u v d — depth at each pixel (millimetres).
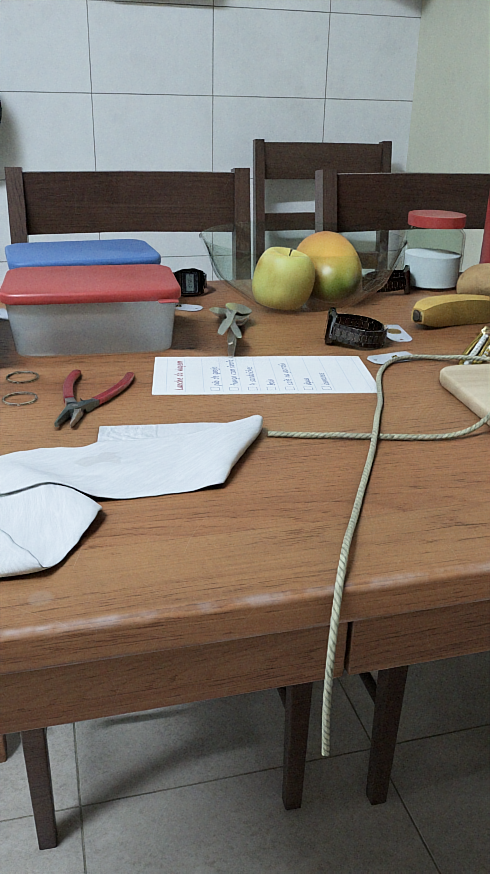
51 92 1812
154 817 1156
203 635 411
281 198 2060
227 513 494
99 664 468
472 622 535
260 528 478
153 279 789
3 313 908
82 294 734
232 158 1984
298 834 1135
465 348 830
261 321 908
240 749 1281
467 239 1842
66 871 1071
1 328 857
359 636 512
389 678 1075
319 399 681
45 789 1052
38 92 1805
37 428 609
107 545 456
